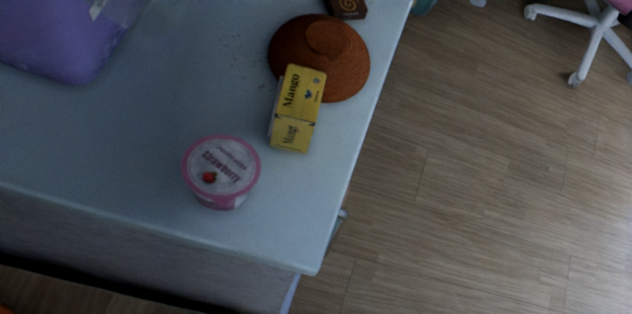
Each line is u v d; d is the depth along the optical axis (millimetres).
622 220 1996
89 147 534
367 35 742
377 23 756
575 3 2267
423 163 1674
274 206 608
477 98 1857
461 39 1907
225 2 656
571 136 2010
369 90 716
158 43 601
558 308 1740
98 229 594
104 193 528
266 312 888
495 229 1723
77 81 530
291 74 583
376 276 1488
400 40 1781
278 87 591
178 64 605
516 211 1784
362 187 1552
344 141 676
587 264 1853
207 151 531
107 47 545
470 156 1767
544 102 2000
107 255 692
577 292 1796
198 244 568
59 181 511
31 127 512
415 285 1534
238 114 621
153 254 658
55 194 506
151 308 812
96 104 549
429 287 1552
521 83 1976
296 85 581
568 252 1831
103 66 552
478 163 1773
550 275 1766
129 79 573
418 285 1538
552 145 1951
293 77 583
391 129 1658
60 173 513
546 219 1832
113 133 549
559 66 2099
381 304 1469
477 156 1780
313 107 583
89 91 549
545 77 2044
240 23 658
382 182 1587
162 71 594
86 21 491
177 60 606
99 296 783
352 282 1450
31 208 558
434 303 1544
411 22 1826
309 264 607
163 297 891
